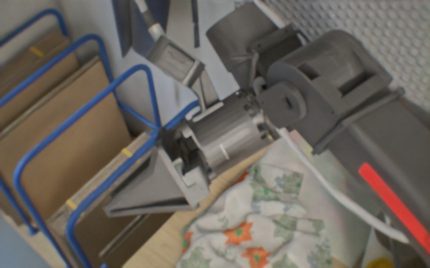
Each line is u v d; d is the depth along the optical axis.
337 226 0.850
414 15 0.450
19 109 1.523
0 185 1.455
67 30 1.791
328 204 0.877
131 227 1.344
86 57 1.828
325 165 0.927
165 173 0.428
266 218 0.835
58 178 1.621
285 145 0.957
